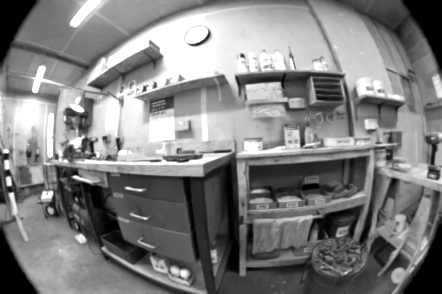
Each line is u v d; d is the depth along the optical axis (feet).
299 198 2.636
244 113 3.809
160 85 3.793
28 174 3.925
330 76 2.818
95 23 3.148
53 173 7.084
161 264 2.114
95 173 2.118
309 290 1.254
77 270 1.465
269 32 3.546
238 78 3.387
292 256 2.409
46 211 3.123
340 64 2.828
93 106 5.581
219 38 3.935
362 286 0.831
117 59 4.304
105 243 2.399
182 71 4.241
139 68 4.718
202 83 3.812
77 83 6.482
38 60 2.264
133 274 2.293
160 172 1.622
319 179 3.329
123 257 2.252
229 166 3.658
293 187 3.515
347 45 2.655
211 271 1.686
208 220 2.179
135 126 4.715
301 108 3.357
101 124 5.322
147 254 2.730
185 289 1.783
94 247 2.805
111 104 5.123
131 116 4.772
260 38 3.627
